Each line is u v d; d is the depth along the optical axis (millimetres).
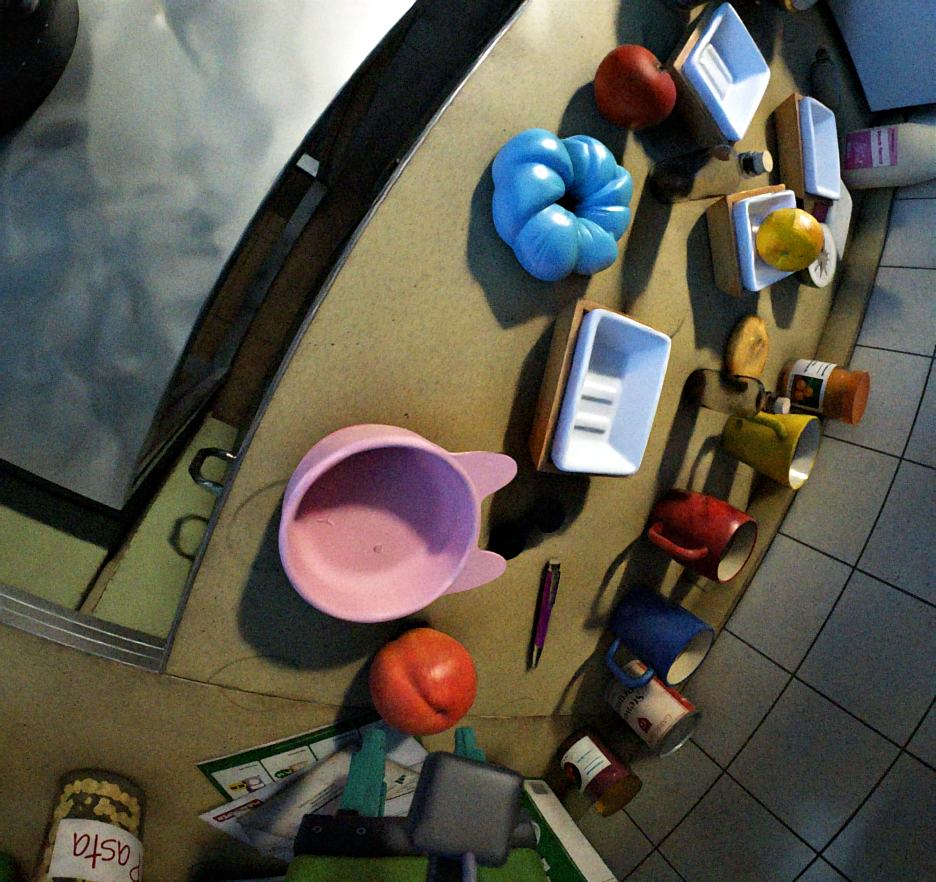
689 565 378
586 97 265
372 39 267
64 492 344
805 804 319
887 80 394
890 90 405
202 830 285
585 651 445
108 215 226
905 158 361
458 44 960
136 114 212
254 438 235
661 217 326
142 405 275
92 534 325
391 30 274
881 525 391
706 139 304
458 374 284
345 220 994
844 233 437
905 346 426
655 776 468
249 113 250
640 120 247
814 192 359
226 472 563
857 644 362
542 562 370
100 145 208
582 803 526
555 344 295
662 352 303
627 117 247
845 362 484
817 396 435
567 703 465
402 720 257
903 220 461
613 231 272
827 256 403
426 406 280
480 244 264
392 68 914
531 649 400
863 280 489
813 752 343
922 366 401
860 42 372
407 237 243
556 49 243
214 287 280
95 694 217
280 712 291
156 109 218
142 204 236
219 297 911
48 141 187
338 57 262
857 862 245
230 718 272
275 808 306
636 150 297
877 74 398
